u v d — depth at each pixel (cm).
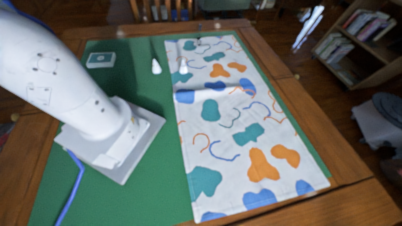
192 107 42.8
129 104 40.5
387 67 117.0
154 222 27.5
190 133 38.1
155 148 35.5
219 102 44.4
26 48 12.5
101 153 25.6
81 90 18.9
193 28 68.3
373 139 111.6
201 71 51.7
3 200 27.7
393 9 136.4
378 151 118.7
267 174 33.5
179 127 38.9
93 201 28.7
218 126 39.8
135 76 48.6
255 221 28.4
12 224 25.9
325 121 42.8
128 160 32.2
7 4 16.1
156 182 31.3
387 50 126.1
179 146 36.1
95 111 22.4
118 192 29.9
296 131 40.4
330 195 31.7
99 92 22.7
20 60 12.5
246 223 28.2
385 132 103.7
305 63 180.6
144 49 57.1
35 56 13.1
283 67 55.9
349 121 134.4
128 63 52.1
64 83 16.5
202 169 33.3
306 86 157.3
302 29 231.2
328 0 318.8
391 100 106.3
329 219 29.2
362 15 128.3
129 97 43.6
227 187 31.5
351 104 146.6
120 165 31.5
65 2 238.0
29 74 13.4
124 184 30.7
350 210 30.2
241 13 231.8
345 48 147.9
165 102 43.4
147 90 45.5
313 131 40.7
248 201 30.2
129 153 33.0
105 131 26.9
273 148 37.1
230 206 29.6
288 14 260.4
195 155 35.0
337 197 31.5
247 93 47.1
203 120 40.6
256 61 57.0
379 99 107.2
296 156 36.3
